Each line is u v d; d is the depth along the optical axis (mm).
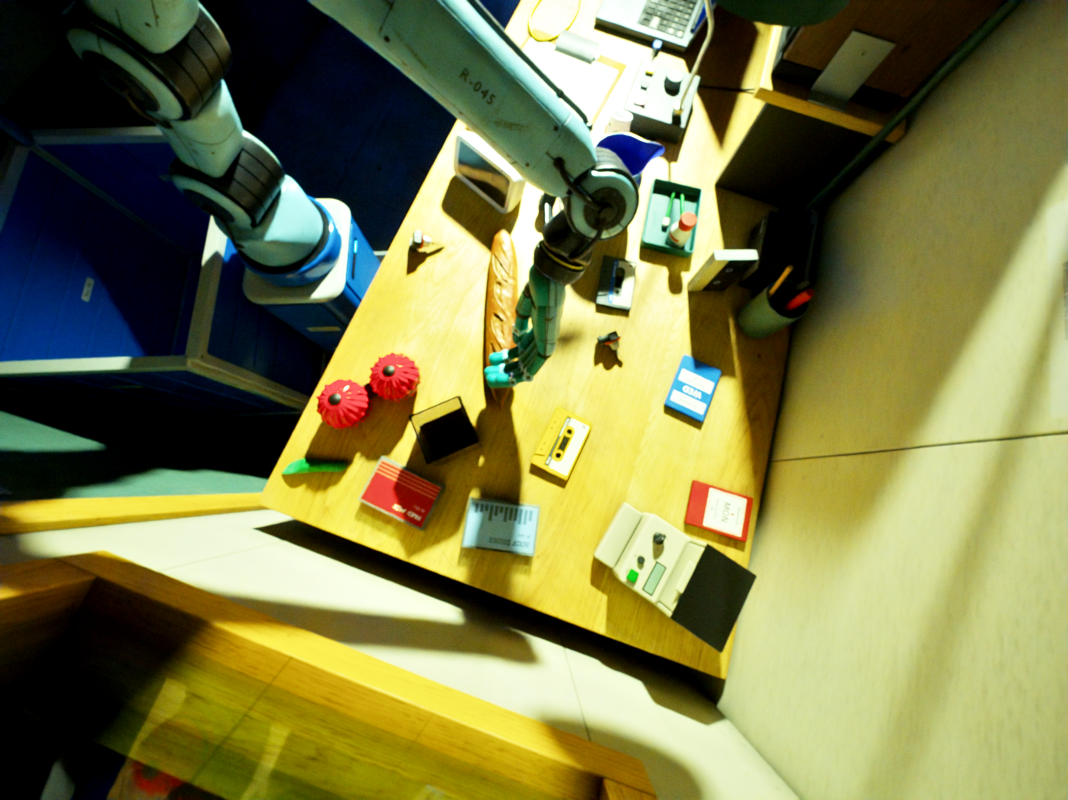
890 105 601
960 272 442
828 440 555
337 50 1842
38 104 1450
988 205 436
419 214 759
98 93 1714
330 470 617
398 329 695
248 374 888
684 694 584
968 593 332
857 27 530
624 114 754
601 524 627
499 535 599
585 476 645
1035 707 270
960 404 393
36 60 1313
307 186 1640
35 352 870
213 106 502
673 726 471
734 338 723
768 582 574
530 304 547
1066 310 326
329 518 609
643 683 571
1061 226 351
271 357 981
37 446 627
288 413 1202
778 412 698
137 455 792
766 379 705
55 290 914
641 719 460
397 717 318
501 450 649
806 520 544
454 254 740
